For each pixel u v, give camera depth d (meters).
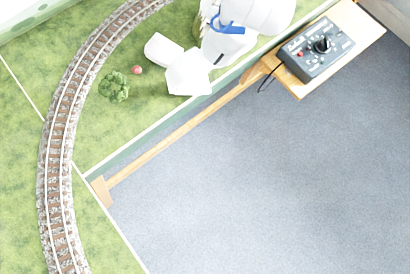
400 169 1.781
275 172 1.757
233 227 1.653
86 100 0.955
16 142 0.905
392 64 2.012
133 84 0.977
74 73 0.981
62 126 0.921
